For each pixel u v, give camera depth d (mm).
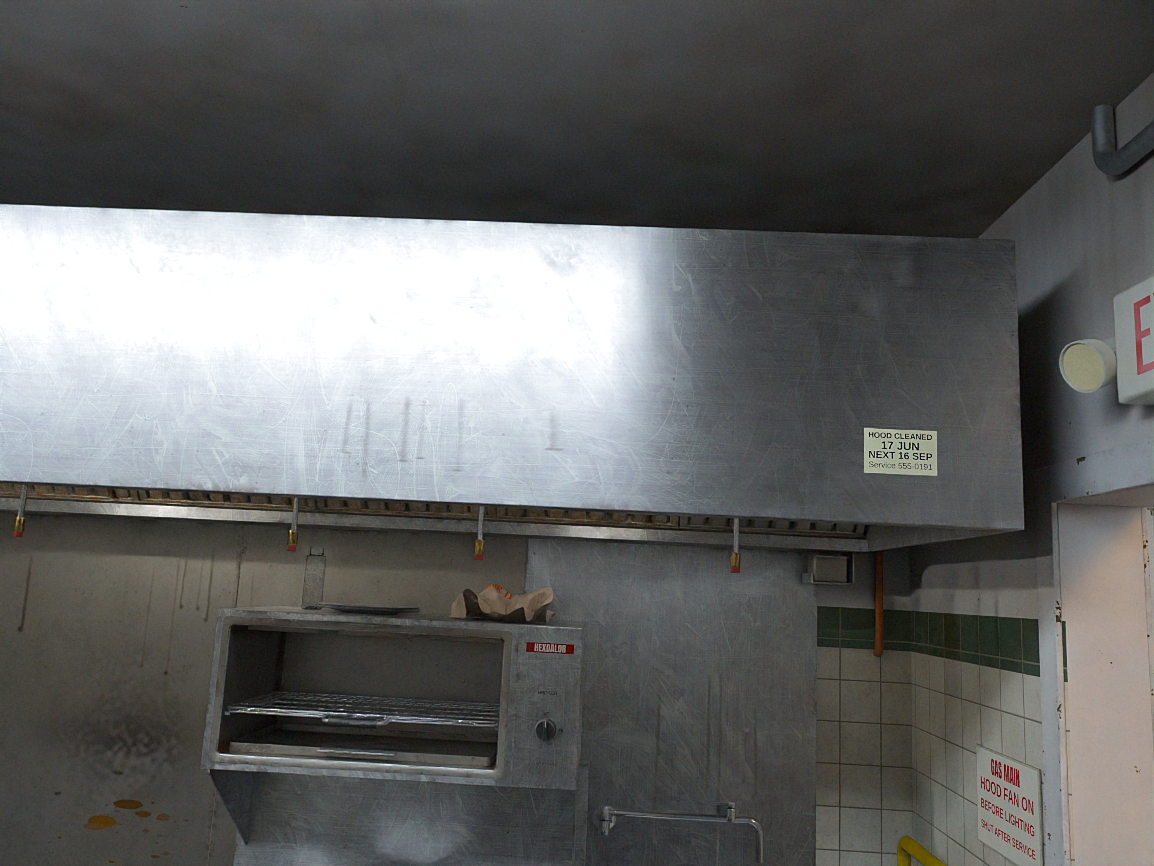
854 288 1601
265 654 2409
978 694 2049
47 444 1600
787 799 2453
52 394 1615
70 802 2511
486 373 1596
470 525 2429
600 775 2479
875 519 1533
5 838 2500
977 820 2025
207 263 1647
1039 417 1815
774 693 2500
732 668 2515
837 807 2447
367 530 2606
